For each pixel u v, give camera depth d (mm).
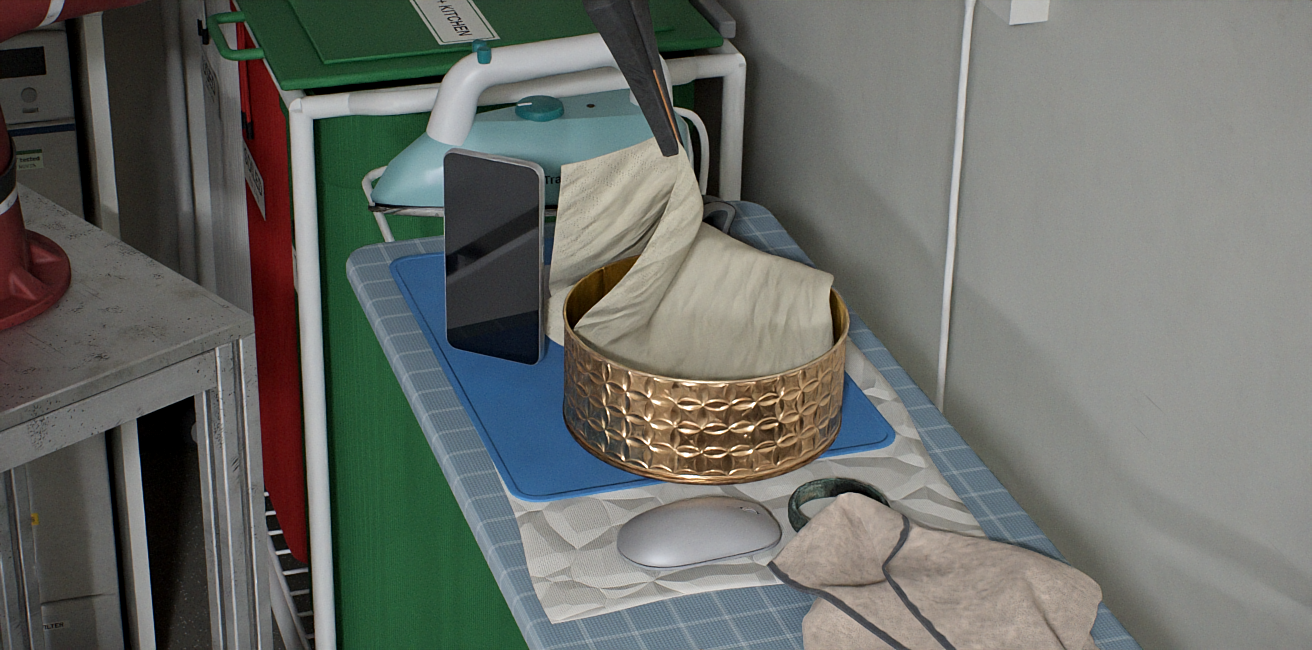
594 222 1773
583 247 1793
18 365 2040
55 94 2650
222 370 2121
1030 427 2202
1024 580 1562
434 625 2704
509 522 1670
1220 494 1901
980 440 2308
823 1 2533
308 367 2473
